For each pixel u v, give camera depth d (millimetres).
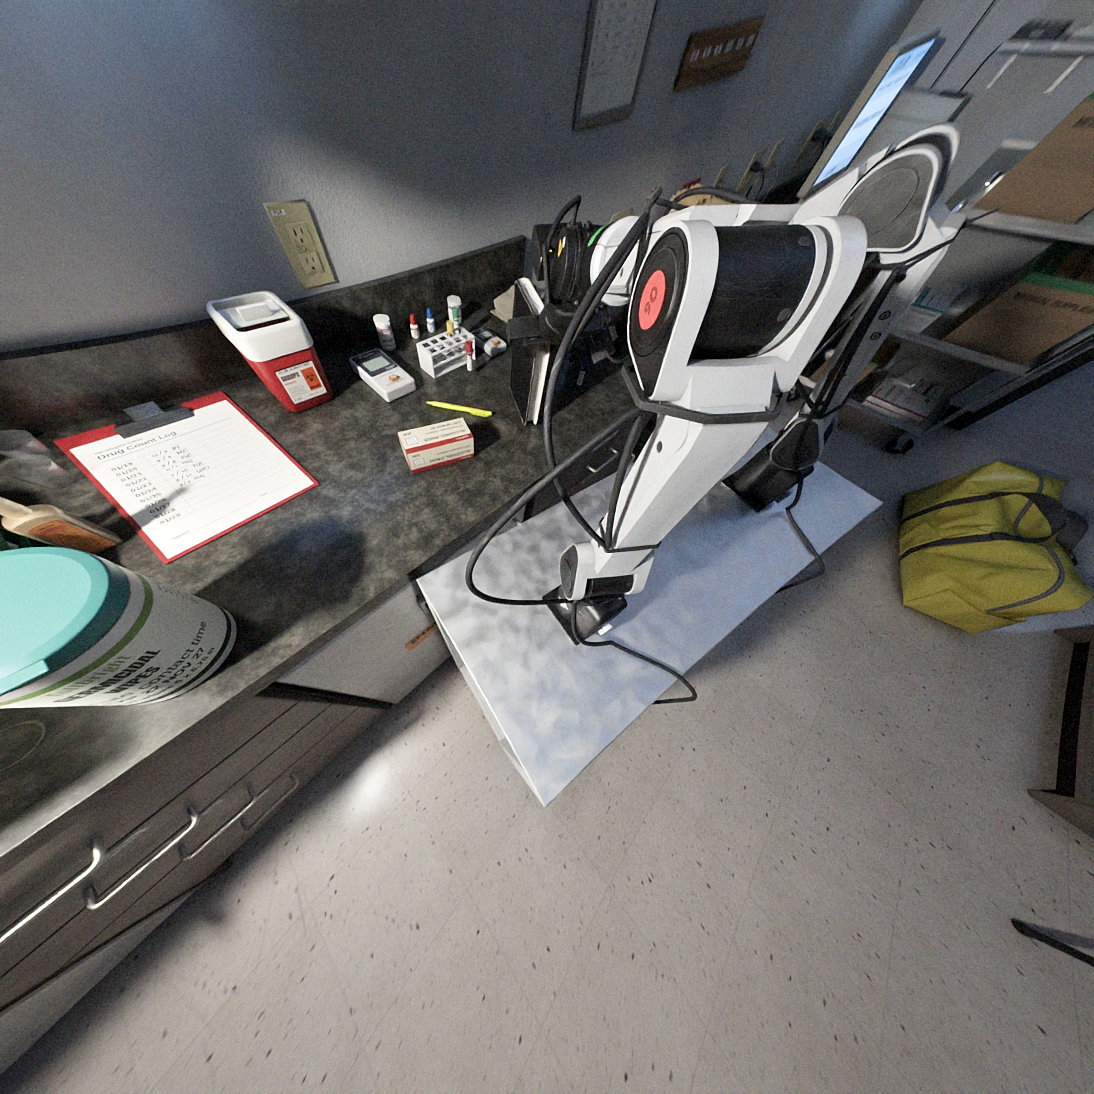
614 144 1022
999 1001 1091
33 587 321
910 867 1192
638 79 951
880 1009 1045
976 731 1421
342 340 798
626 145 1054
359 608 511
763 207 186
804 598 1634
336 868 1036
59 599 318
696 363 196
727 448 211
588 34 807
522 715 439
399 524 588
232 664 459
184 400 676
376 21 591
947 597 1548
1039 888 1219
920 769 1331
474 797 1134
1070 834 1300
